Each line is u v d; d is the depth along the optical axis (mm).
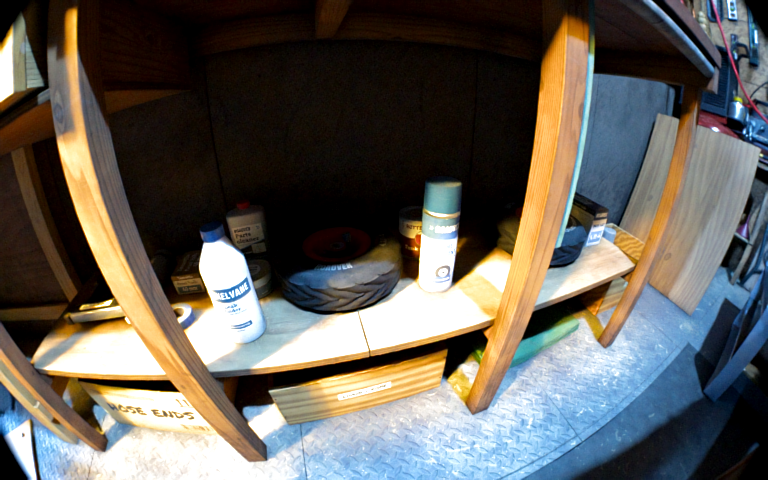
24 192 352
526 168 838
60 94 120
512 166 820
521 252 379
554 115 276
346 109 623
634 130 906
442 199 448
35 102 110
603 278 549
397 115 662
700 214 712
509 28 553
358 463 478
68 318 359
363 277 465
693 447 316
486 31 576
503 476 428
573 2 203
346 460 483
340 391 532
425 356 562
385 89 624
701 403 410
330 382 508
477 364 707
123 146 489
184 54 408
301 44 524
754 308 467
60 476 222
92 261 572
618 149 925
